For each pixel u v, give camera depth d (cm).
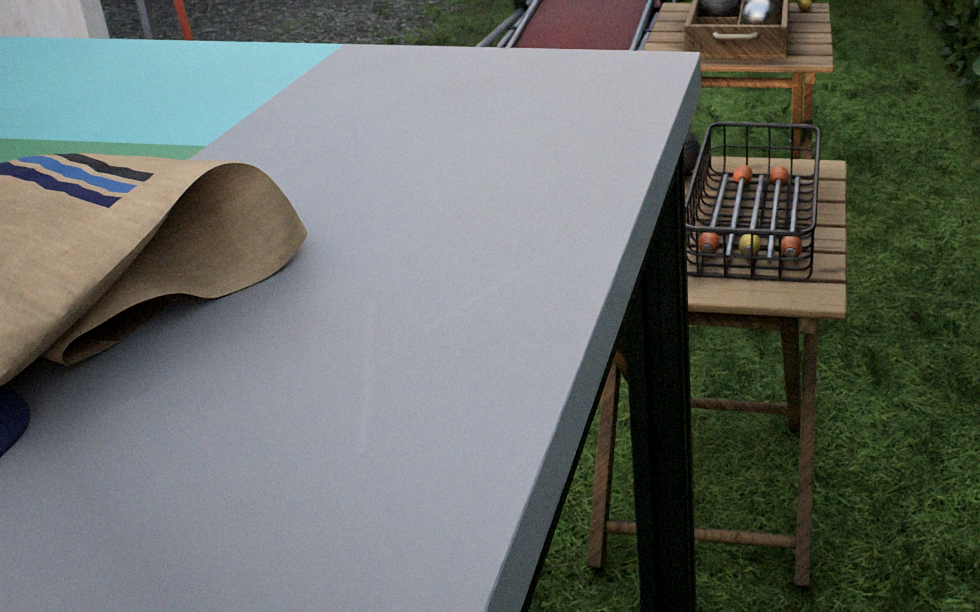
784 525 141.3
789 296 114.0
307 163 50.6
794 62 182.5
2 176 37.9
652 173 48.6
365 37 342.3
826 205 133.3
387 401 33.7
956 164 242.6
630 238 43.5
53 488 30.4
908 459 152.4
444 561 27.5
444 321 37.8
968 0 280.1
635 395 69.3
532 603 130.5
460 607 26.1
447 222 44.7
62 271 34.2
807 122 205.8
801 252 123.6
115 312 35.8
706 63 183.3
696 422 161.3
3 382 31.7
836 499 145.5
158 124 55.7
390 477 30.4
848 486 147.7
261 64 64.2
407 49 66.1
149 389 34.6
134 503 29.7
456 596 26.4
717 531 133.2
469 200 46.6
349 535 28.4
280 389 34.4
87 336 37.4
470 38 338.3
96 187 37.6
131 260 35.6
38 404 34.0
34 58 66.4
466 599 26.3
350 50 66.2
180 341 37.1
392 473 30.6
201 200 40.6
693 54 63.7
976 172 238.5
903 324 183.9
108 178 38.1
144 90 60.5
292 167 50.3
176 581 27.1
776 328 117.3
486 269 41.1
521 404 33.3
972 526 140.2
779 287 115.8
